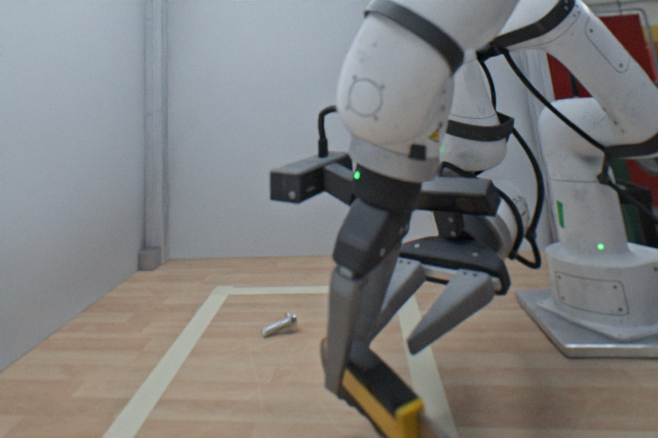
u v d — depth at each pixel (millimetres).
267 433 464
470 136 582
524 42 591
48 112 762
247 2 1179
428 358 582
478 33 342
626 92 561
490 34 372
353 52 372
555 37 558
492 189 504
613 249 623
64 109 805
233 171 1094
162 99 1123
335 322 372
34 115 728
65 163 793
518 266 881
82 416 510
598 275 604
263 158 1090
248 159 1095
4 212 648
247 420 486
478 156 583
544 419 458
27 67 723
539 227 974
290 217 1053
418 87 339
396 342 627
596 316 599
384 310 473
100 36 946
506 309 704
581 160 659
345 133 1074
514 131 602
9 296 642
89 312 794
